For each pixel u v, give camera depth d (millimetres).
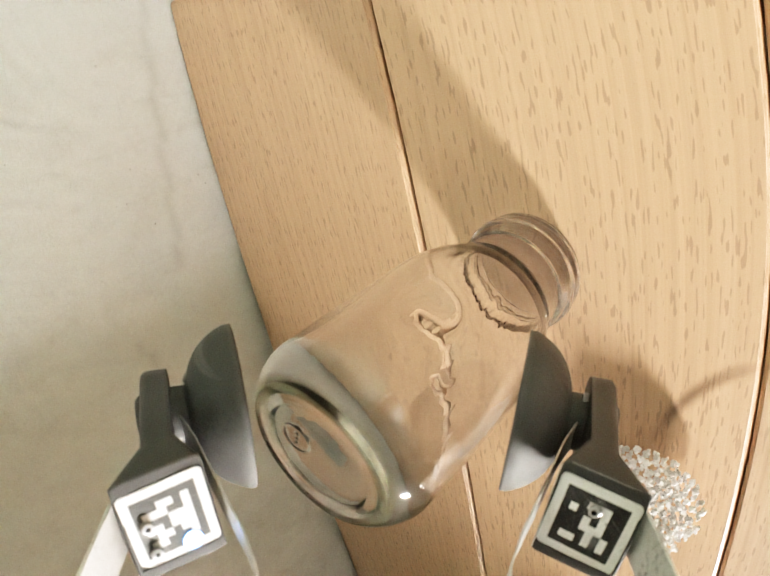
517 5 175
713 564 217
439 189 234
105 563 86
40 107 256
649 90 160
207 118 317
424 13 200
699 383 191
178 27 298
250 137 299
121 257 307
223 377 116
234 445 114
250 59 272
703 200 163
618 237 191
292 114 270
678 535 207
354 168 260
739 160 149
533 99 189
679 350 192
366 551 438
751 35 129
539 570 304
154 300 326
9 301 257
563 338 226
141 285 318
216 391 115
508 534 307
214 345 122
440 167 229
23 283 263
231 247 361
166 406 112
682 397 198
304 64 250
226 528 373
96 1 267
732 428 187
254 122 291
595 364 220
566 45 171
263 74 271
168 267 330
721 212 161
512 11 177
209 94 306
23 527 263
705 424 195
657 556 86
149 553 95
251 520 390
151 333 326
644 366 205
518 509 291
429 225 246
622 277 196
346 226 281
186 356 345
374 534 414
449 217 237
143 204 312
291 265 326
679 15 141
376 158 249
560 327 225
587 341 219
